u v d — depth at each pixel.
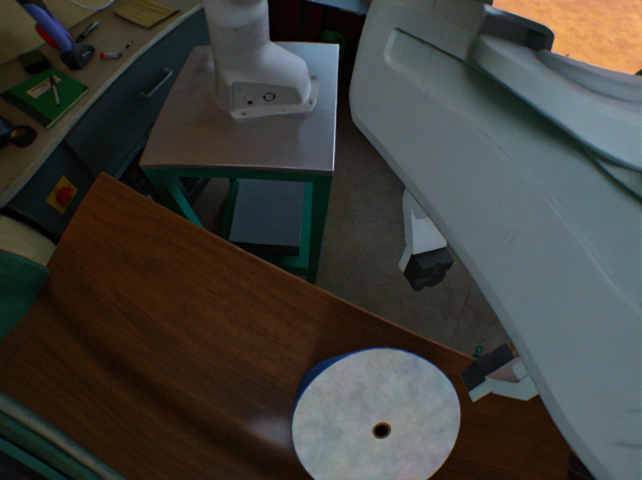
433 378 0.190
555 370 0.060
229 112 0.604
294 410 0.178
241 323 0.387
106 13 0.735
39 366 0.328
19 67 0.619
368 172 1.544
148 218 0.428
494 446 0.338
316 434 0.173
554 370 0.060
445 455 0.169
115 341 0.360
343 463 0.166
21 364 0.326
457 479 0.320
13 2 0.605
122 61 0.637
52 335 0.346
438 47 0.081
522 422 0.351
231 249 0.421
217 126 0.600
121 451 0.302
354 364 0.191
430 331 1.289
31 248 0.414
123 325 0.370
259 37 0.477
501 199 0.074
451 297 1.348
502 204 0.074
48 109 0.555
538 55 0.055
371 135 0.133
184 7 0.741
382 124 0.123
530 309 0.069
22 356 0.330
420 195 0.109
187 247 0.417
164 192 0.665
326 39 1.542
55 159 0.576
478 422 0.353
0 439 0.286
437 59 0.086
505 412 0.358
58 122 0.556
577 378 0.053
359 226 1.439
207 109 0.616
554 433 0.343
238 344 0.378
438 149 0.095
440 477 0.322
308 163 0.579
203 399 0.348
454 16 0.069
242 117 0.599
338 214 1.453
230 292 0.400
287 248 1.145
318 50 0.705
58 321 0.355
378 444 0.172
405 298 1.335
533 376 0.068
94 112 0.621
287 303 0.401
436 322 1.305
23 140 0.512
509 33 0.072
